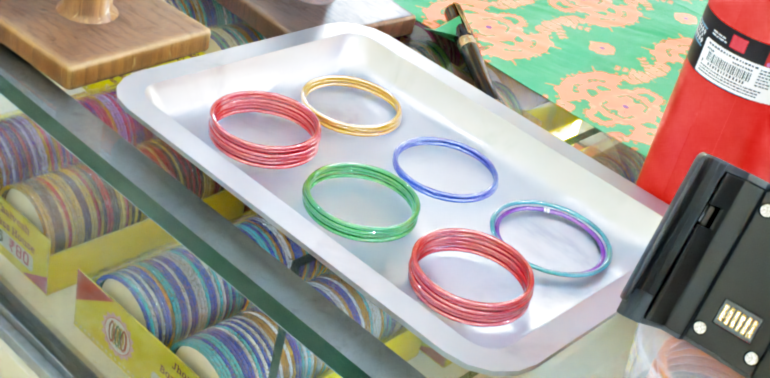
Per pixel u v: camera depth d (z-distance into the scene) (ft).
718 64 2.006
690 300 1.662
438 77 2.359
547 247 2.043
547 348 1.693
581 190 2.172
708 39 2.021
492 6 2.916
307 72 2.374
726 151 2.056
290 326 1.762
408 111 2.354
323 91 2.347
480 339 1.786
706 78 2.033
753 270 1.630
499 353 1.660
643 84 2.715
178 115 2.137
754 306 1.629
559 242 2.065
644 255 1.595
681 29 3.061
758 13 1.929
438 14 2.801
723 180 1.611
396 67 2.410
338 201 2.023
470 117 2.309
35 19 2.240
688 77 2.079
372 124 2.277
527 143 2.237
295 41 2.357
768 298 1.620
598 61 2.771
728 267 1.647
